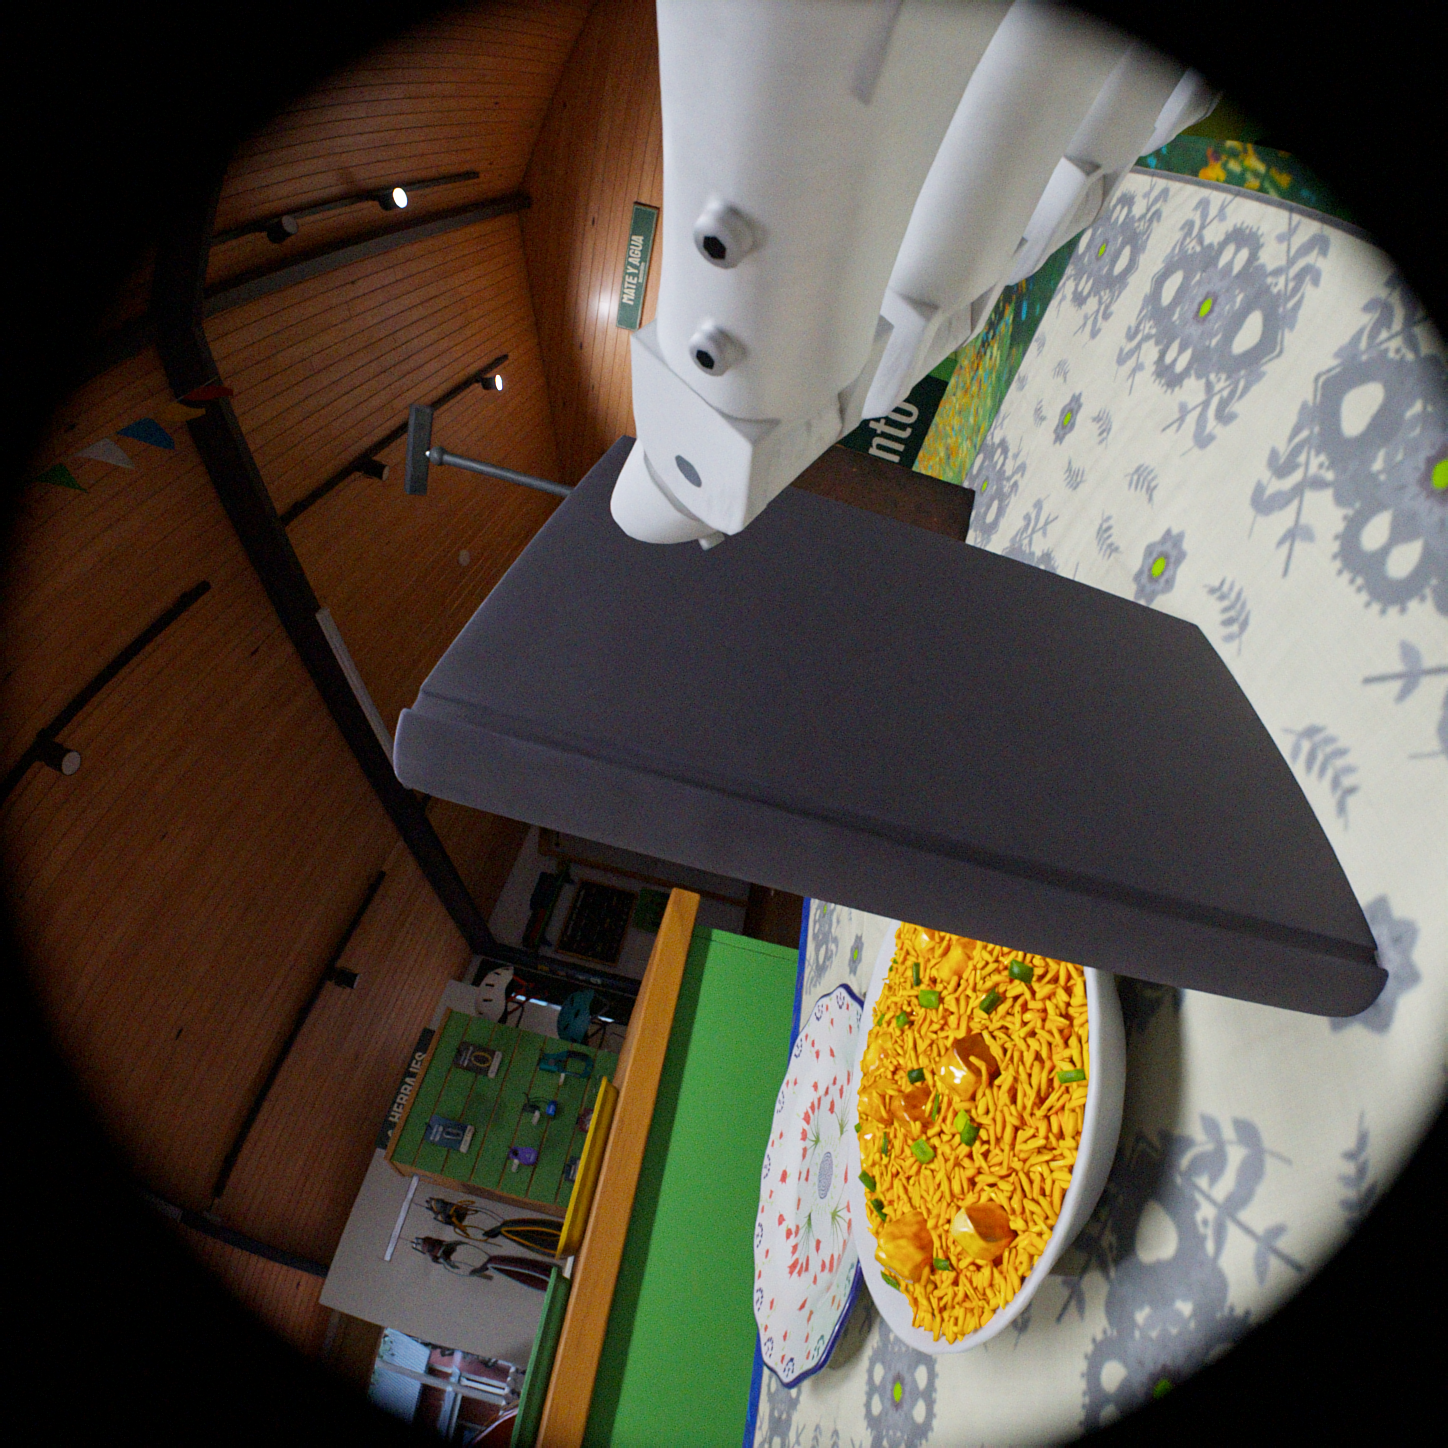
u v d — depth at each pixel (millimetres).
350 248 3051
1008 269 54
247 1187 2976
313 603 3088
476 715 132
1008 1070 221
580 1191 648
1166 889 146
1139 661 218
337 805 3694
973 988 256
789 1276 444
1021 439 515
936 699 171
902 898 136
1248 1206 161
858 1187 327
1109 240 432
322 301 3098
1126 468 346
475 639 143
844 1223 396
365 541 3726
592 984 5521
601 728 136
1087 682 198
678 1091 747
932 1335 220
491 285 4672
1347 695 182
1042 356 513
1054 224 55
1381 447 185
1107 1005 214
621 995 5526
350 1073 3881
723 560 191
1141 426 340
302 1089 3451
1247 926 148
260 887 3142
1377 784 165
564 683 141
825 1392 356
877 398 60
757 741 145
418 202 3581
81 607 2110
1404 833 153
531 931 5490
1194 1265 169
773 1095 771
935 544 241
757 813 131
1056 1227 179
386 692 4075
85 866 2187
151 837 2501
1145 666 216
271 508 2754
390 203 3070
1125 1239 199
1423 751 153
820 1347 336
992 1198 209
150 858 2498
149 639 2394
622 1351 563
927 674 178
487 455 4965
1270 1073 171
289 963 3354
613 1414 522
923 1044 270
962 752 160
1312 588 205
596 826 132
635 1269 616
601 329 5431
